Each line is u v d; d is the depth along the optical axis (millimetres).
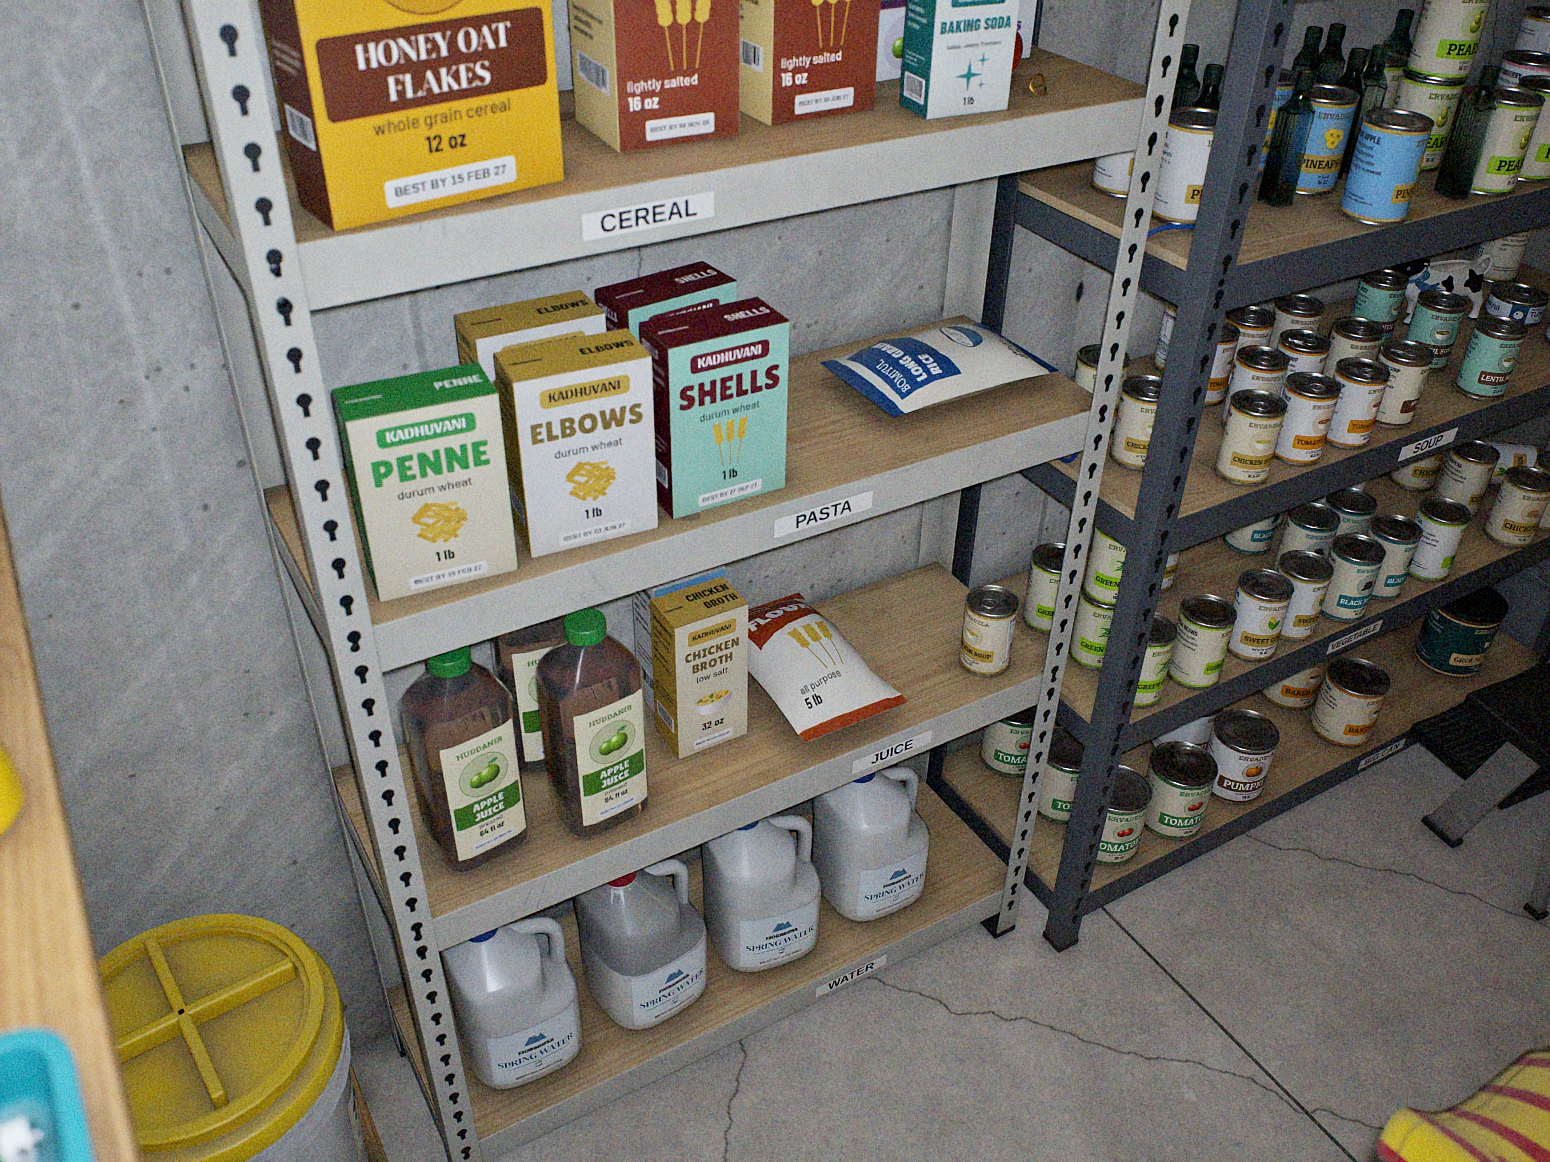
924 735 1660
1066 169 1631
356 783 1542
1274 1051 1877
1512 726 2049
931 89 1202
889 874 1868
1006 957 2007
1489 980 1981
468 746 1338
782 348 1257
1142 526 1575
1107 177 1546
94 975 470
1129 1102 1808
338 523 1079
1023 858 1949
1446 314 1854
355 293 989
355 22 904
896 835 1825
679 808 1519
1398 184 1464
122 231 1149
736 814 1550
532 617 1239
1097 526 1652
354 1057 1845
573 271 1397
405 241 988
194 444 1283
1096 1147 1753
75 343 1177
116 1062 448
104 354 1195
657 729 1622
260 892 1618
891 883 1882
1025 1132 1770
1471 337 1827
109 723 1392
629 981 1696
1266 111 1285
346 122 934
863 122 1206
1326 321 2047
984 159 1230
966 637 1705
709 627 1496
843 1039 1884
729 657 1538
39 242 1120
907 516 1866
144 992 1382
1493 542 2146
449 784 1351
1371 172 1467
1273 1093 1822
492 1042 1620
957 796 2153
